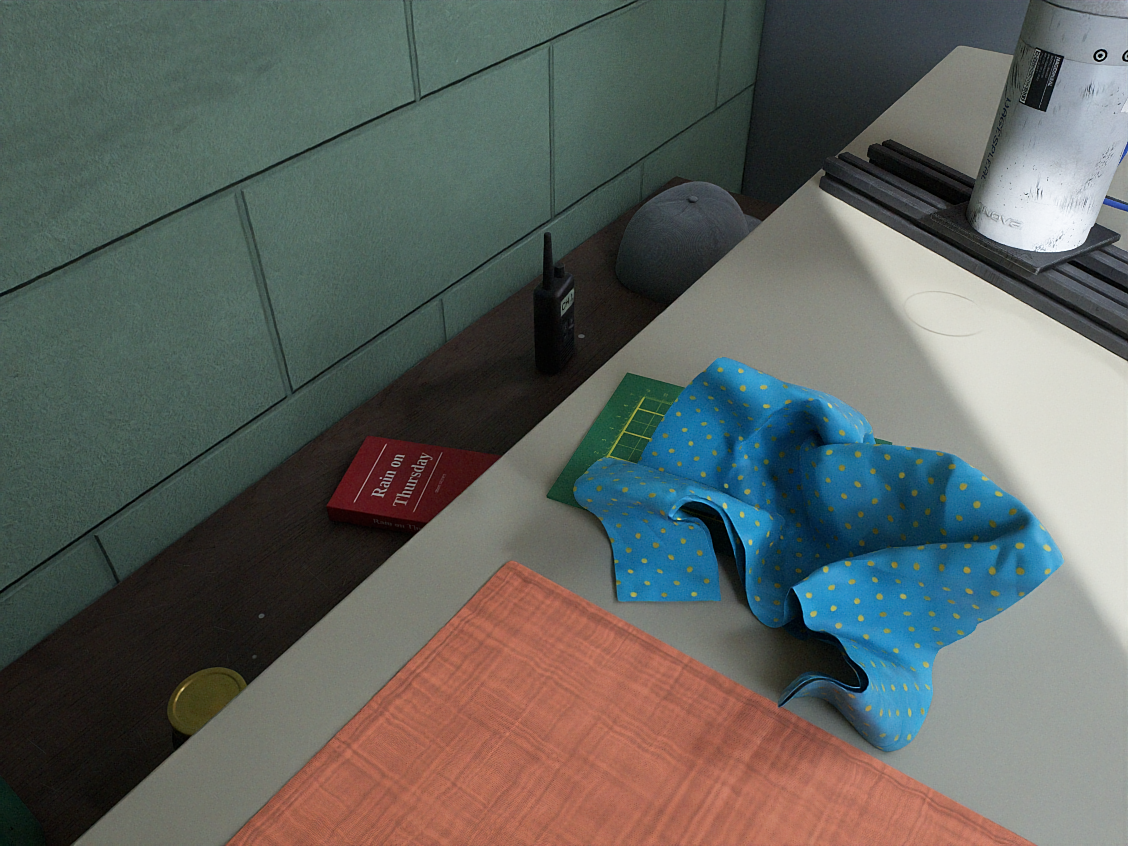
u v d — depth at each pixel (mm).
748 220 1356
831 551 483
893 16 1496
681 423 518
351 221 968
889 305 691
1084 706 426
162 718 749
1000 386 614
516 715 425
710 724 420
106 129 706
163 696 765
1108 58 586
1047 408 596
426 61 970
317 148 891
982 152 905
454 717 424
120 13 680
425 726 421
